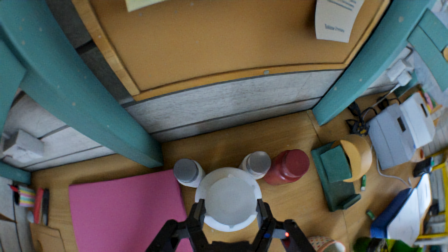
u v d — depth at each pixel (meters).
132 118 0.234
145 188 0.315
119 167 0.345
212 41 0.150
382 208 0.290
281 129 0.402
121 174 0.338
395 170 0.342
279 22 0.141
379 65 0.174
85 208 0.273
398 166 0.347
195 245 0.096
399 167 0.345
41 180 0.286
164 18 0.110
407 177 0.323
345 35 0.151
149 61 0.149
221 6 0.114
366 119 0.428
